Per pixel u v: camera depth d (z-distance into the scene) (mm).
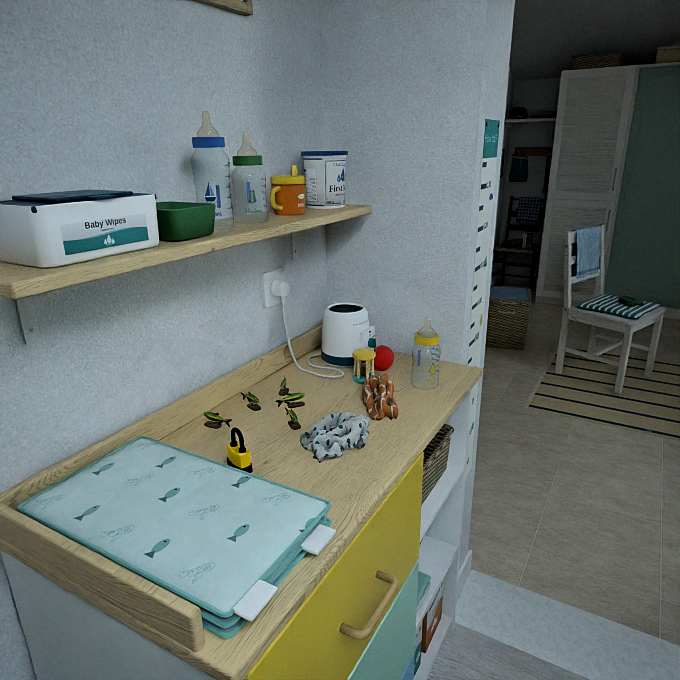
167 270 990
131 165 887
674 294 4431
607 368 3490
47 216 631
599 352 3264
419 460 992
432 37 1167
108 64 824
